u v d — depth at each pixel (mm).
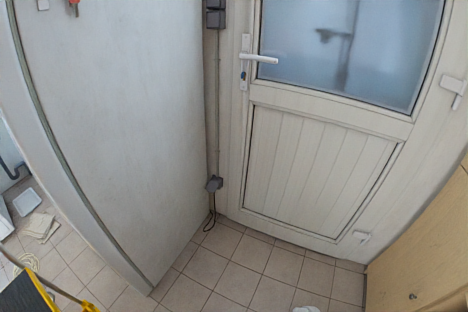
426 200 570
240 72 707
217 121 886
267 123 786
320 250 982
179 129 718
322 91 617
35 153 284
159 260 811
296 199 910
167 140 670
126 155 514
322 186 802
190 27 600
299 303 778
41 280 426
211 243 1096
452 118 410
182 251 1044
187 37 604
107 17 342
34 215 1067
